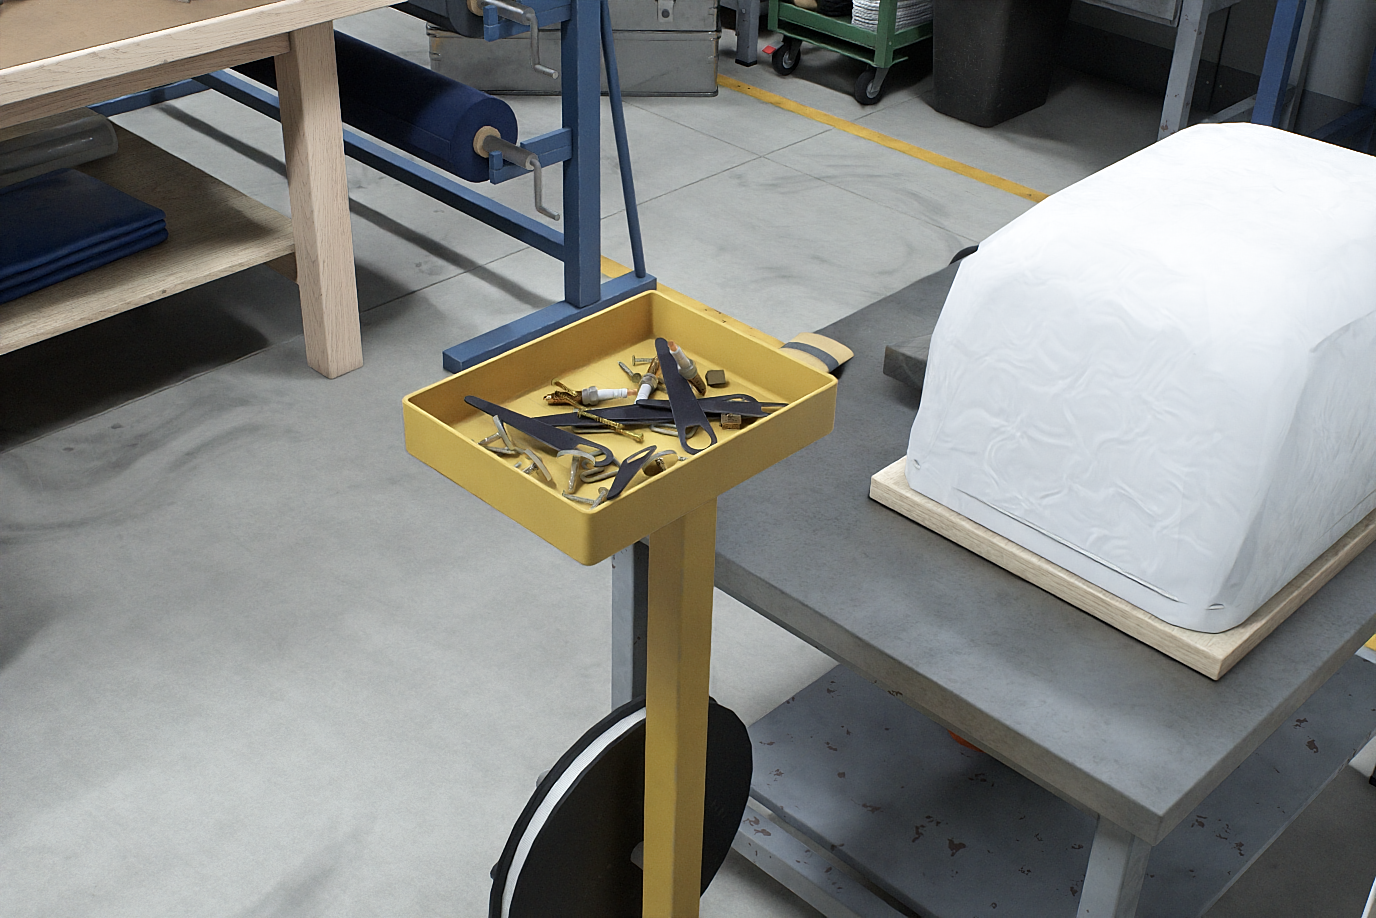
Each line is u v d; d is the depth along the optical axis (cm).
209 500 294.5
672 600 137.3
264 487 298.3
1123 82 479.9
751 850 206.6
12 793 233.5
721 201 406.1
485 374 138.0
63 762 238.9
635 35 453.2
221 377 329.9
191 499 294.6
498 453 133.8
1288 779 214.0
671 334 149.5
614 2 448.8
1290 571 172.8
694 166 423.5
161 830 228.4
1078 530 172.0
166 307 353.5
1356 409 168.3
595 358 147.1
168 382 327.8
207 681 254.3
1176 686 164.2
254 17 274.4
